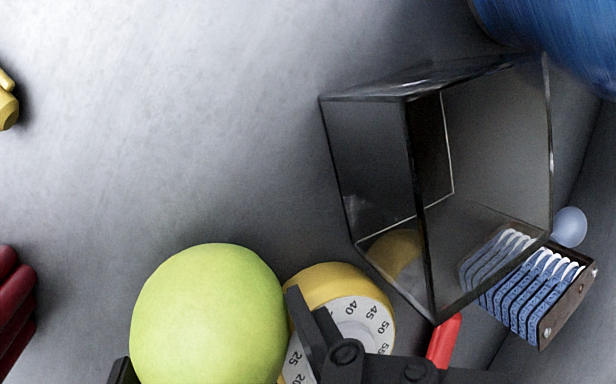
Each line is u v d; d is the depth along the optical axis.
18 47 0.106
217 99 0.144
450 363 0.240
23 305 0.115
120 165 0.133
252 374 0.103
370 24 0.163
